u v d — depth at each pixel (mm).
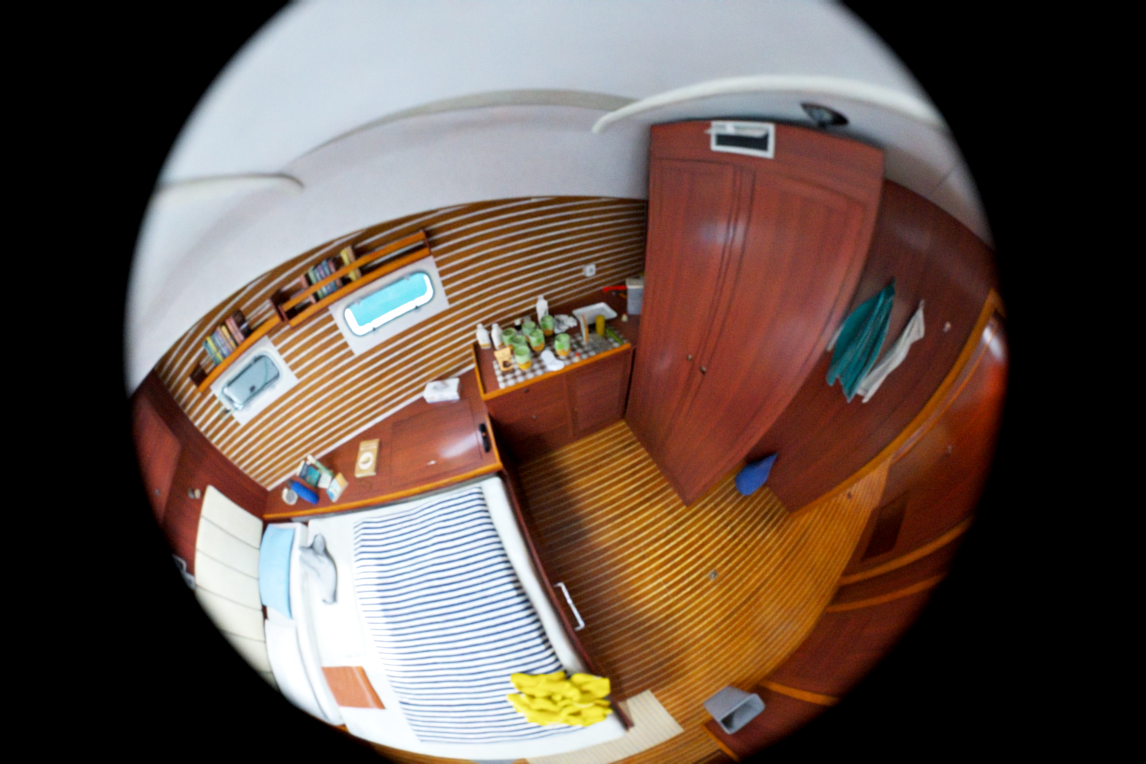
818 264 395
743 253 619
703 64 213
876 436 513
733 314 741
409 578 596
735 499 1299
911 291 285
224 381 435
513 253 1413
